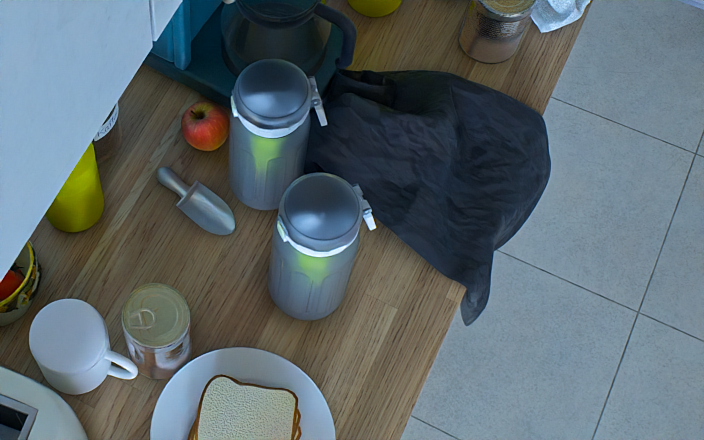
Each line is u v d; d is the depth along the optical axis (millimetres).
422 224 1298
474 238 1312
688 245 2248
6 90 630
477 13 1374
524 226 2294
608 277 2227
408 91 1395
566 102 2431
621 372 2131
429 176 1312
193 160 1398
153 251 1340
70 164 778
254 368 1243
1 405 1070
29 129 684
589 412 2098
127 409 1247
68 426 1060
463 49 1446
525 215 1405
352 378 1245
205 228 1341
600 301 2203
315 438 1200
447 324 1268
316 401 1217
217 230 1345
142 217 1364
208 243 1340
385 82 1394
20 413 1068
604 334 2170
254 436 1175
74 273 1333
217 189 1375
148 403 1248
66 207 1295
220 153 1400
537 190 1382
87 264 1338
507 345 2173
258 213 1355
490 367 2154
